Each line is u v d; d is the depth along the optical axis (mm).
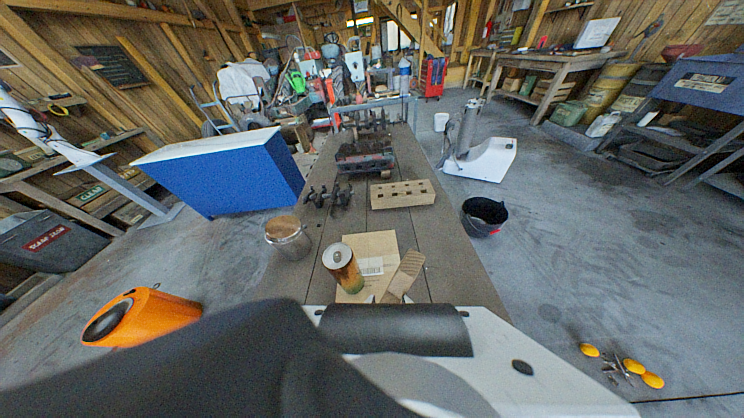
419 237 462
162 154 1383
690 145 1313
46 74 1805
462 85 5267
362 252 445
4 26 1548
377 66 4356
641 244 1124
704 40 1442
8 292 1513
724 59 1290
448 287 360
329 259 277
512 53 2917
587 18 2287
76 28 2023
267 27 5425
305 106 3118
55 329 1201
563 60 2079
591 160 1851
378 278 389
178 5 3240
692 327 795
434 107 4018
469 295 344
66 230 1576
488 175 1740
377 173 724
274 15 6535
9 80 1590
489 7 3992
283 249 407
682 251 1053
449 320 70
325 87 3042
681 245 1080
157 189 2713
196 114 3461
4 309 1379
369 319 73
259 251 1510
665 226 1191
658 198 1373
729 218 1162
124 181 1786
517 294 1015
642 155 1560
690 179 1474
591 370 750
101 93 2213
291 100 3404
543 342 844
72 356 1055
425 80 4131
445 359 61
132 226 2045
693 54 1377
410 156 796
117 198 1923
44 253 1452
